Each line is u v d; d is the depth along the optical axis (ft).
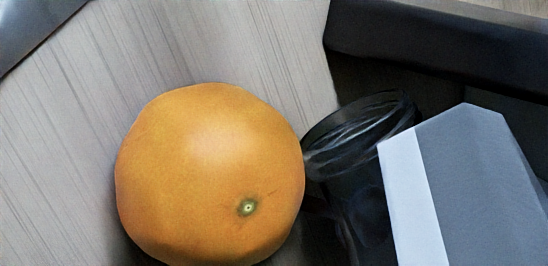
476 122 0.254
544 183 1.830
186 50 1.186
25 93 1.031
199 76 1.212
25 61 1.022
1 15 0.978
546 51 1.188
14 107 1.025
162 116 1.066
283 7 1.295
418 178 0.245
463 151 0.245
